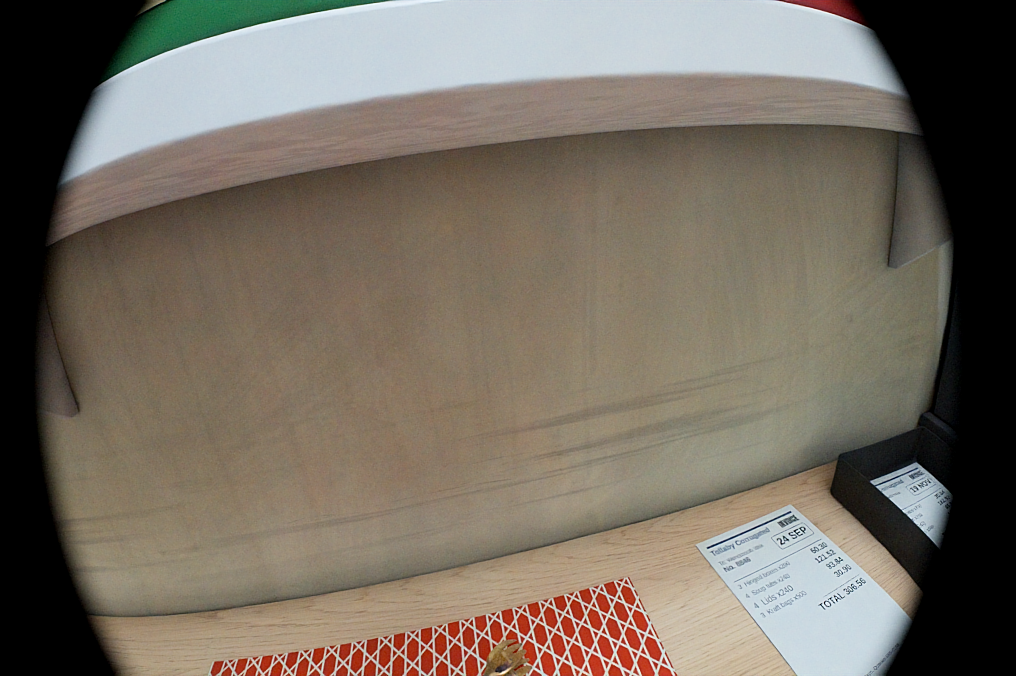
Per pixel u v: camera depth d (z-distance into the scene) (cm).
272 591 44.8
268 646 39.9
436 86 9.5
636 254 39.4
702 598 39.8
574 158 35.6
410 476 42.9
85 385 34.0
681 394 45.4
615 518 49.6
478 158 34.3
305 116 9.3
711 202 38.9
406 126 14.5
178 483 38.8
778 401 48.4
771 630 35.4
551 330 40.4
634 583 42.6
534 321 39.8
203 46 8.3
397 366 38.9
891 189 42.0
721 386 46.1
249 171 20.7
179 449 37.7
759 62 10.5
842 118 26.7
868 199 41.8
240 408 37.5
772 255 41.9
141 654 38.2
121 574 41.0
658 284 40.7
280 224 33.2
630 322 41.5
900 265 43.1
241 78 8.7
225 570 42.9
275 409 38.2
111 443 36.2
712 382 45.7
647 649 36.1
